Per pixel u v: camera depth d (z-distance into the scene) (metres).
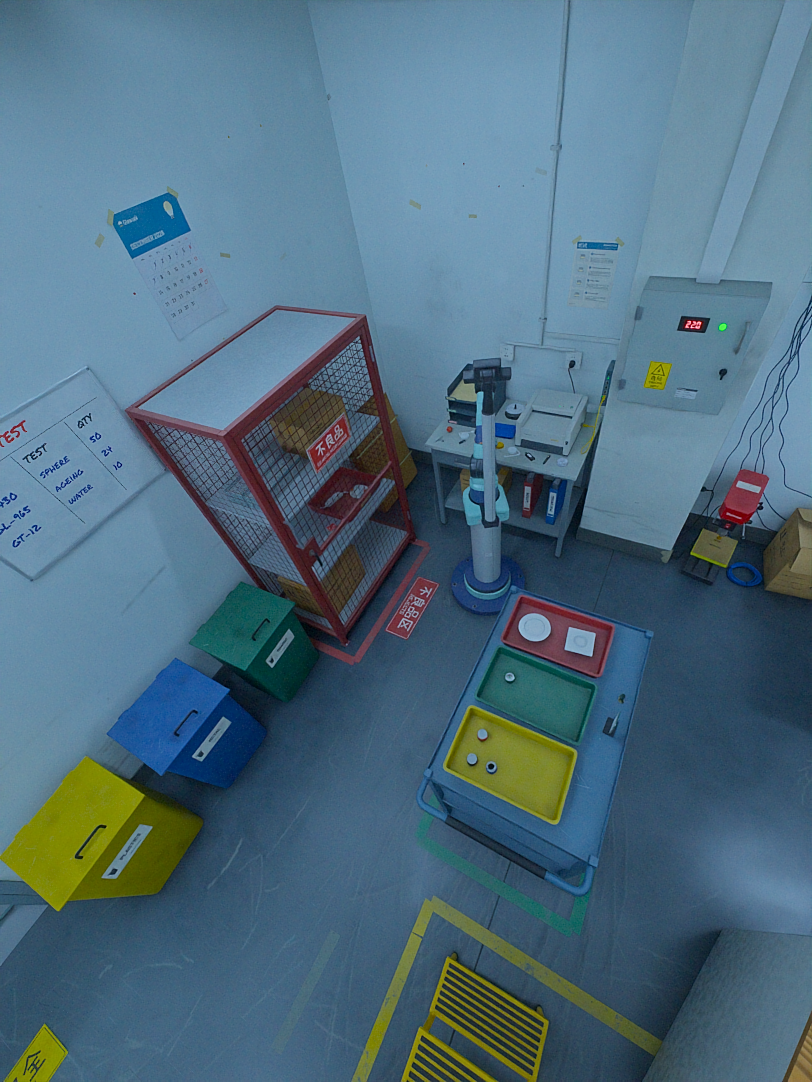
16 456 1.459
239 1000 1.779
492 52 1.746
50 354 1.470
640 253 1.700
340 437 2.086
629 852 1.923
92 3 1.314
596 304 2.241
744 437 2.393
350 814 2.146
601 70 1.650
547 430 2.413
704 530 2.645
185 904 2.001
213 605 2.416
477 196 2.130
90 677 1.920
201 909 1.982
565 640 1.641
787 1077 1.006
